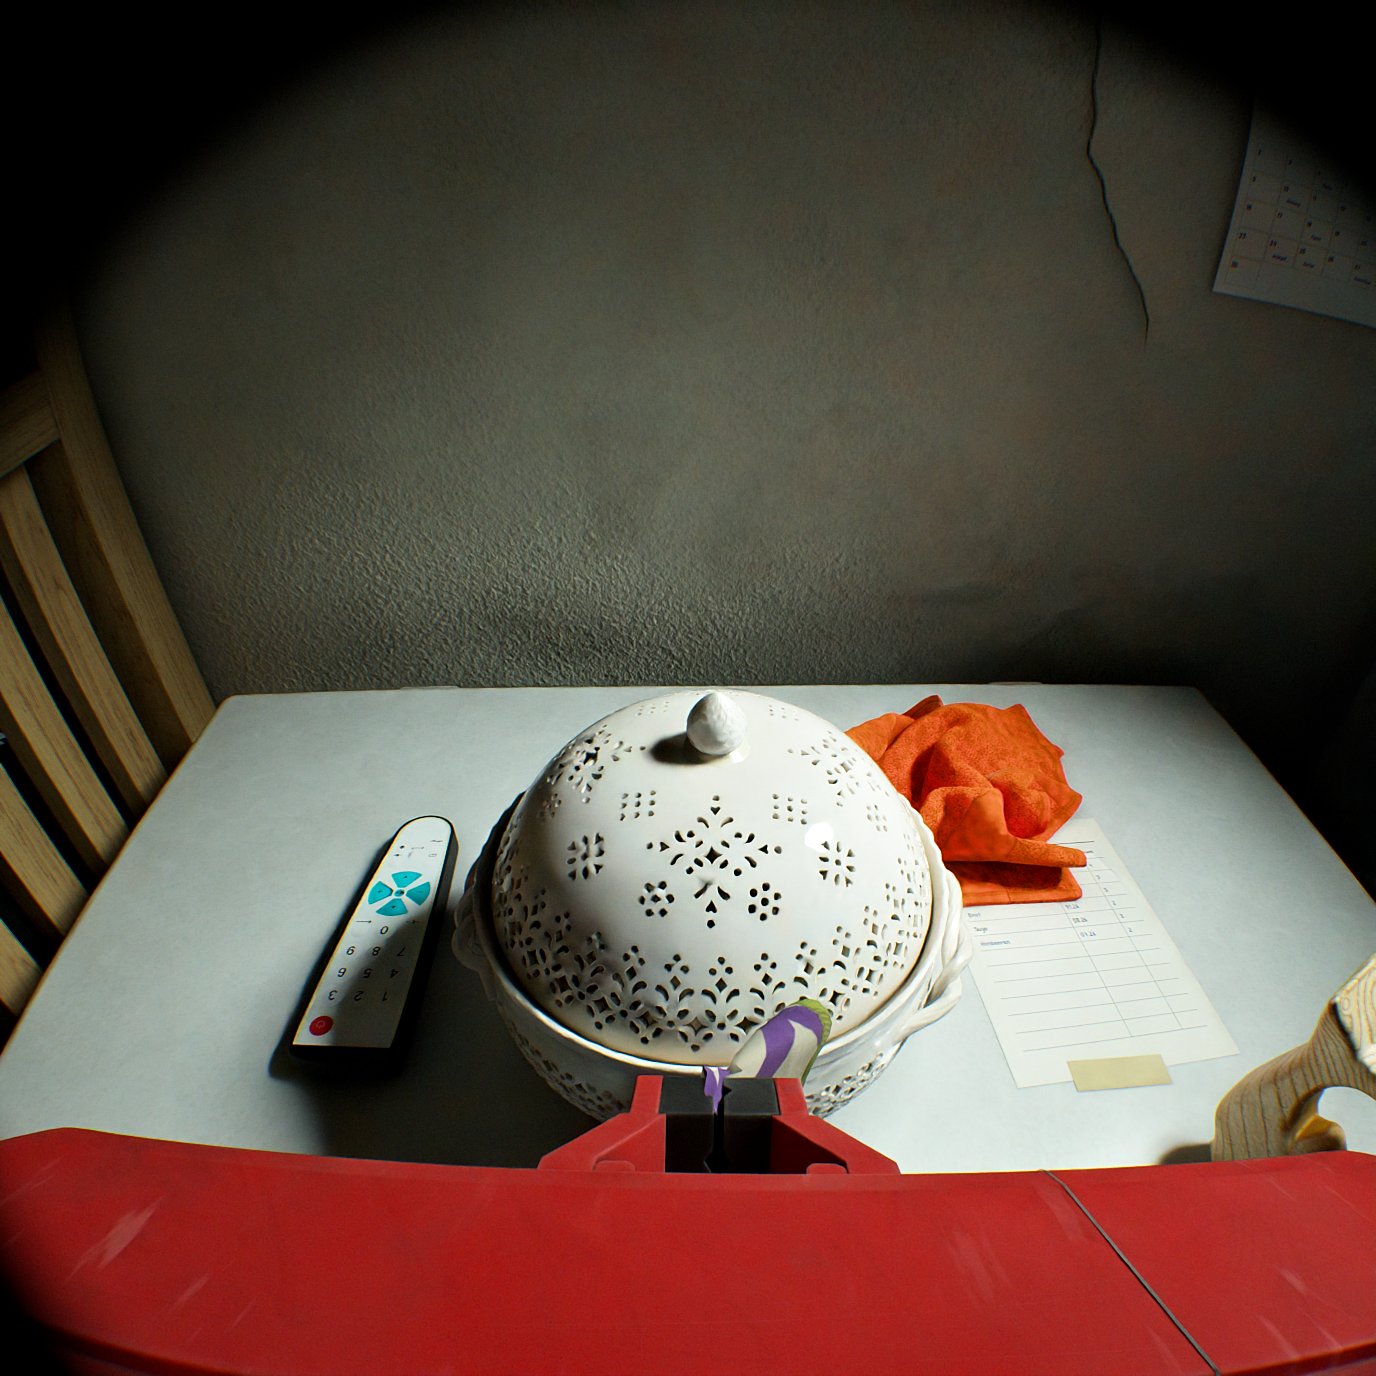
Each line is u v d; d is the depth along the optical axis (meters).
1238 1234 0.082
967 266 0.572
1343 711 0.923
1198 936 0.506
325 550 0.687
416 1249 0.076
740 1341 0.067
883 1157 0.113
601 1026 0.292
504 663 0.789
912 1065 0.428
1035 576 0.771
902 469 0.685
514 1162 0.377
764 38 0.459
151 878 0.500
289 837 0.537
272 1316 0.064
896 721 0.607
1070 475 0.696
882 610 0.783
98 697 0.627
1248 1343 0.065
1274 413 0.666
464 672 0.788
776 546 0.725
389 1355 0.062
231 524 0.662
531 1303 0.070
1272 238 0.551
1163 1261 0.078
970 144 0.516
